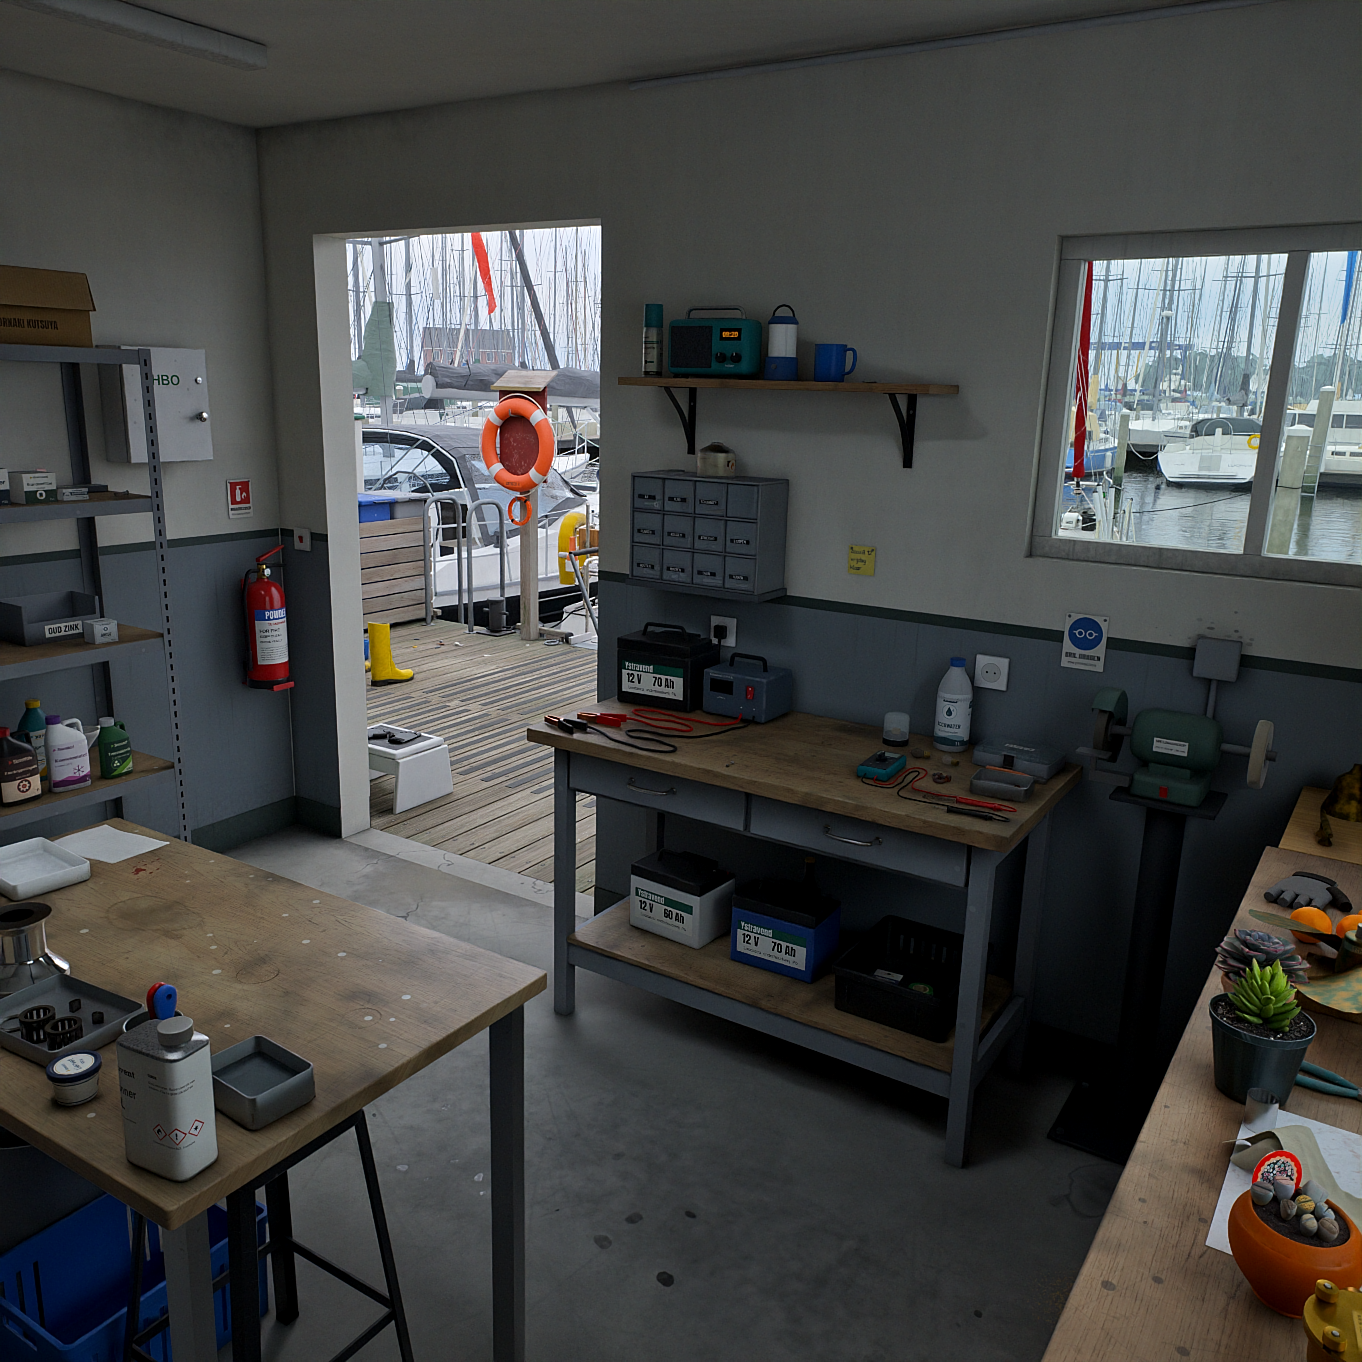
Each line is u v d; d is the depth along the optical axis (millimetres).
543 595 11732
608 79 3268
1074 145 2684
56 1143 1501
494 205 3594
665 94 3212
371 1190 1953
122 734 3630
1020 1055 3089
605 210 3385
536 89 3405
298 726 4588
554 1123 2862
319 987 1884
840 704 3280
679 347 3184
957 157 2827
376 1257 2420
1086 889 3001
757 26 2751
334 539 4314
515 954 3689
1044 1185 2691
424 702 6487
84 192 3629
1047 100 2696
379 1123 2847
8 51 3197
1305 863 2231
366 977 1918
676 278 3302
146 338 3865
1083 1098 3003
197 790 4294
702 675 3336
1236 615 2689
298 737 4601
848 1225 2545
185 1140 1417
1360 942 1687
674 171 3242
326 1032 1756
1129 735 2693
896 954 3196
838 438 3131
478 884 4188
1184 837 2845
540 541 11925
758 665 3329
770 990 3019
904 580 3107
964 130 2807
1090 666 2883
